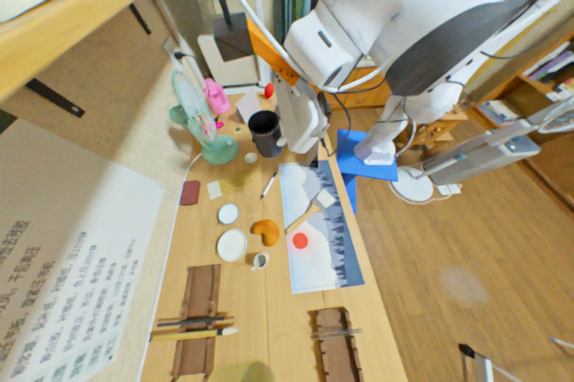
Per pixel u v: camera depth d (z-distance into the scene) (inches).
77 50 9.80
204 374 11.32
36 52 3.61
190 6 26.17
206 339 11.46
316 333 11.54
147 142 14.80
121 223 11.48
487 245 40.71
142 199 13.48
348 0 4.92
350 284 13.79
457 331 32.74
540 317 33.21
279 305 13.24
